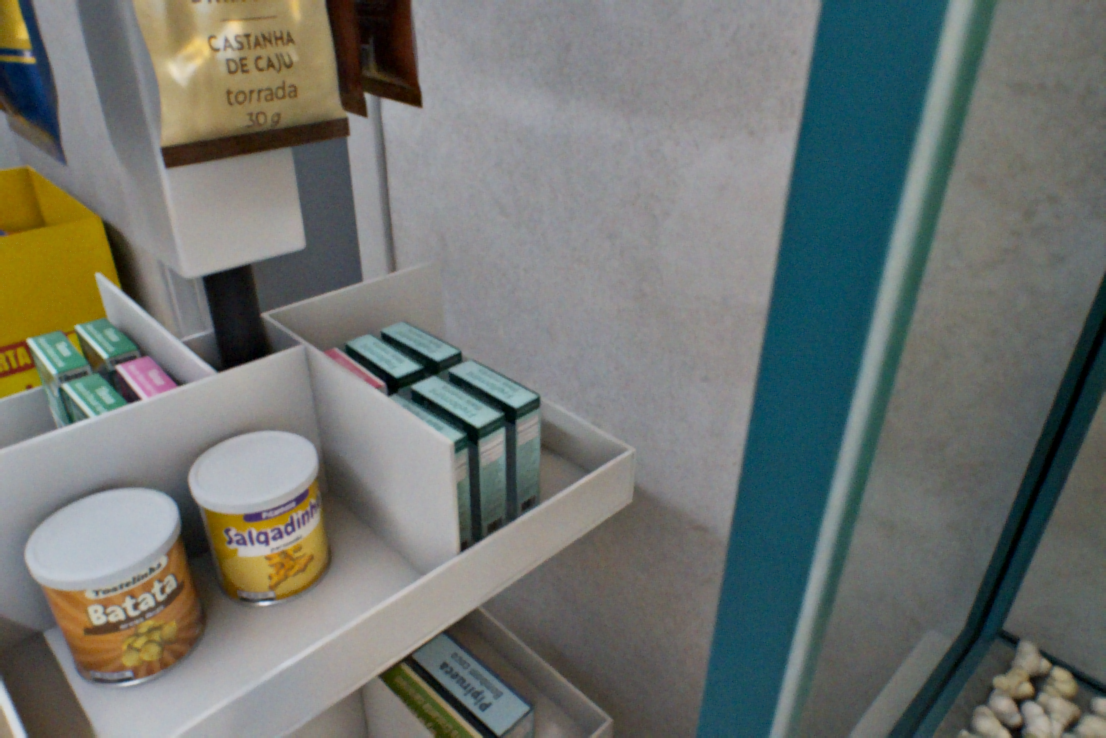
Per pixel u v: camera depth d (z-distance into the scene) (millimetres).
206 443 515
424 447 466
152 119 415
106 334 604
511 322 900
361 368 568
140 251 1860
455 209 903
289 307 595
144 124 419
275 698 414
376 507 549
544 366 884
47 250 1729
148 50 361
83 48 1654
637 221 711
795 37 548
